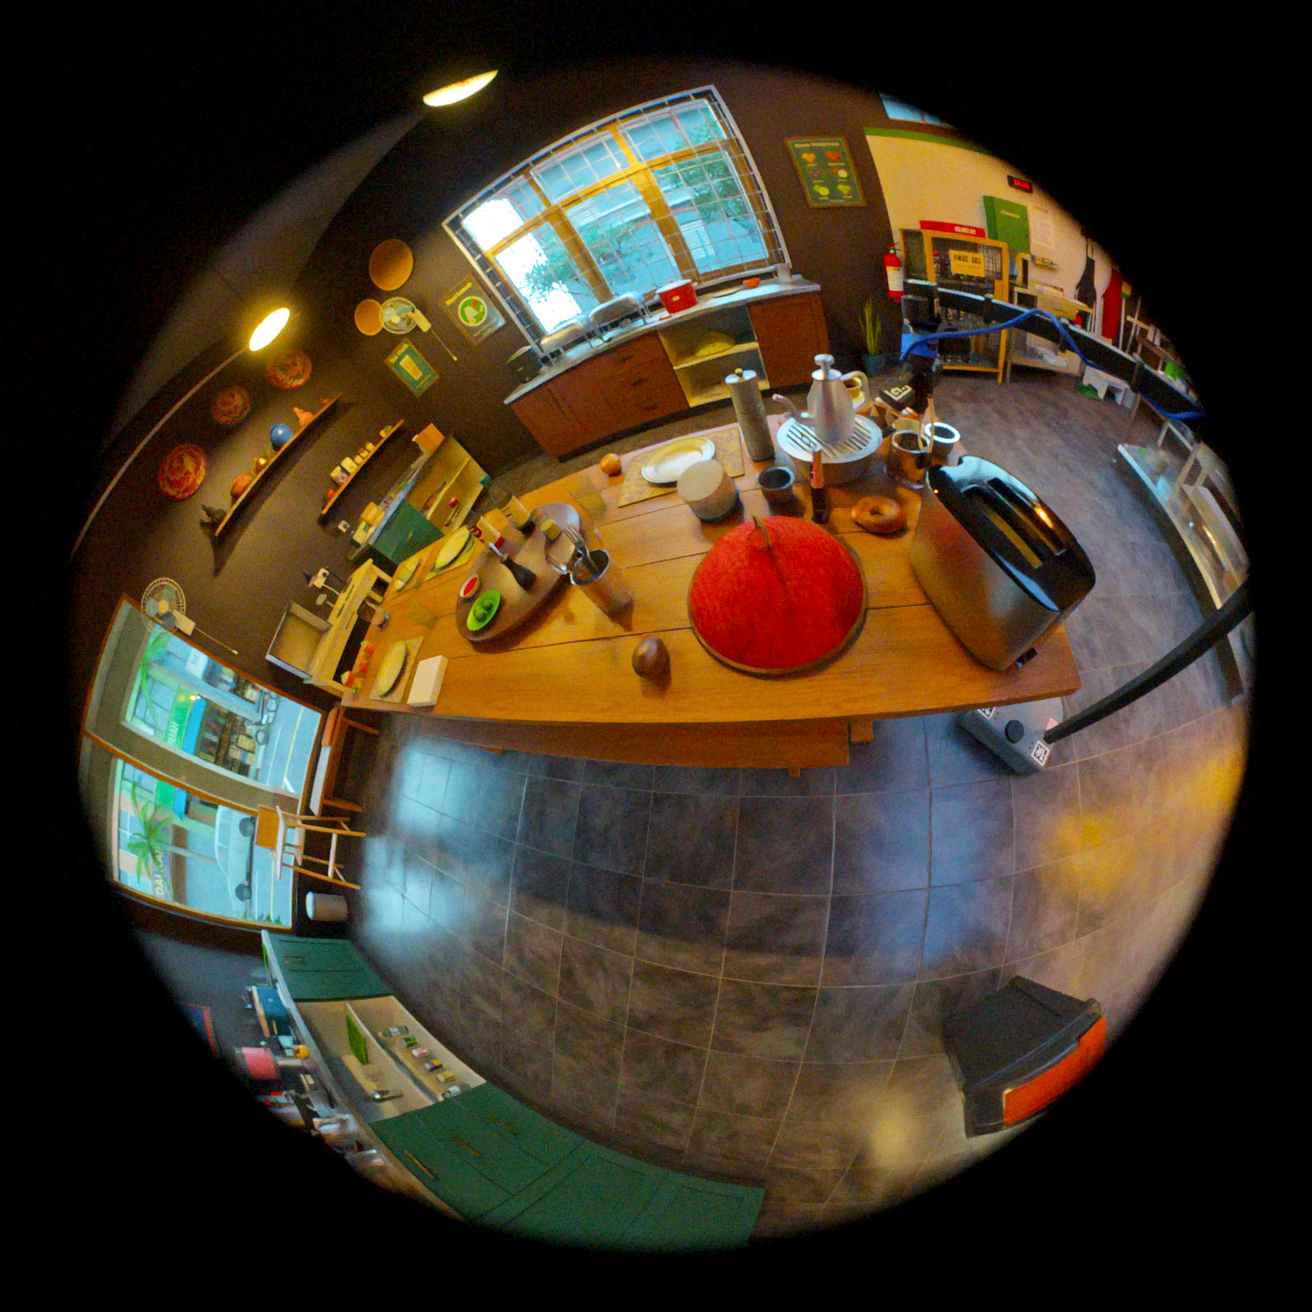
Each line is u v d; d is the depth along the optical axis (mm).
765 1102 513
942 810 831
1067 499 911
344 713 2327
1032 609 249
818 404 538
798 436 649
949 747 905
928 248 759
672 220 1258
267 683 1645
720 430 899
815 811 1025
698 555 711
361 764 2355
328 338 1555
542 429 2612
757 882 990
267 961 656
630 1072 726
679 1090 634
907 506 555
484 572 993
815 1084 502
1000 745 739
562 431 2636
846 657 497
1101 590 713
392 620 1339
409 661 1064
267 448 1410
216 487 1031
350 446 2243
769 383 2071
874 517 549
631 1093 662
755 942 889
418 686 919
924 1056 401
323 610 2185
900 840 857
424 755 1971
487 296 1715
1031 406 1180
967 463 335
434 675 899
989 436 1274
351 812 2157
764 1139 391
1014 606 275
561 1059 814
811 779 1079
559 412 2450
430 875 1523
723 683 565
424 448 2905
